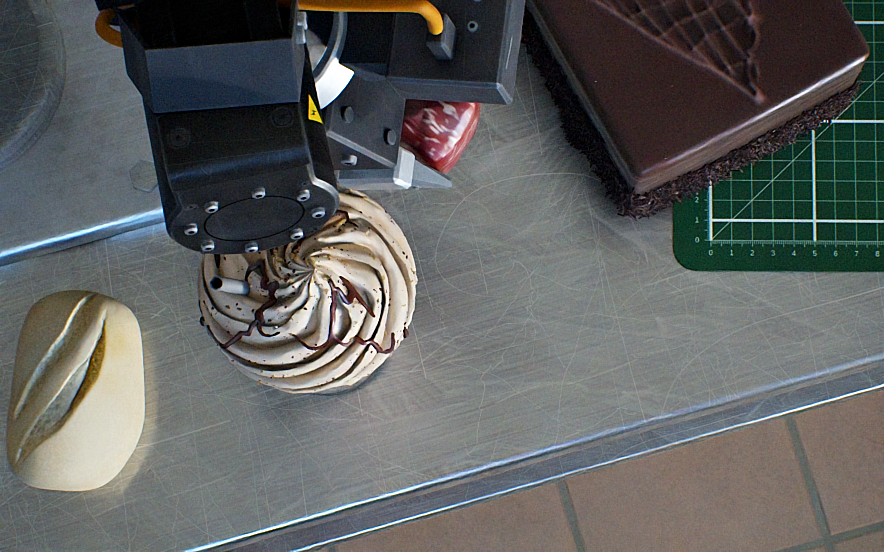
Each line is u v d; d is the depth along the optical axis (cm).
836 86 113.6
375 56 87.4
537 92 121.4
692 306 119.7
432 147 97.4
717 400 119.0
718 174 117.6
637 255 120.1
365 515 184.4
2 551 117.9
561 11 111.8
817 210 120.1
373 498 118.3
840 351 119.3
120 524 118.1
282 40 79.0
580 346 119.4
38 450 114.0
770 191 120.2
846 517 207.8
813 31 111.2
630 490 208.1
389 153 93.2
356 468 118.5
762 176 120.4
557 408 118.9
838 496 208.0
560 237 120.2
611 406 118.9
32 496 118.3
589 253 120.1
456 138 98.0
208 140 79.6
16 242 118.0
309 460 118.6
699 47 111.3
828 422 209.0
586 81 111.4
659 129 110.8
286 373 103.9
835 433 208.9
